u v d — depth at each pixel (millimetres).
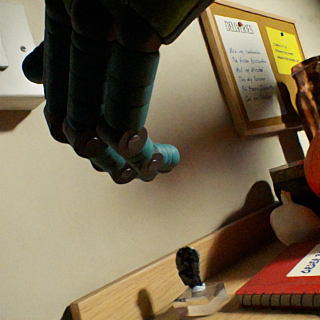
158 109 454
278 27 745
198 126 501
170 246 404
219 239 438
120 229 365
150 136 431
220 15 597
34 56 175
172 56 503
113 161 149
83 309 299
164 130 451
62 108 145
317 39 923
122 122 114
